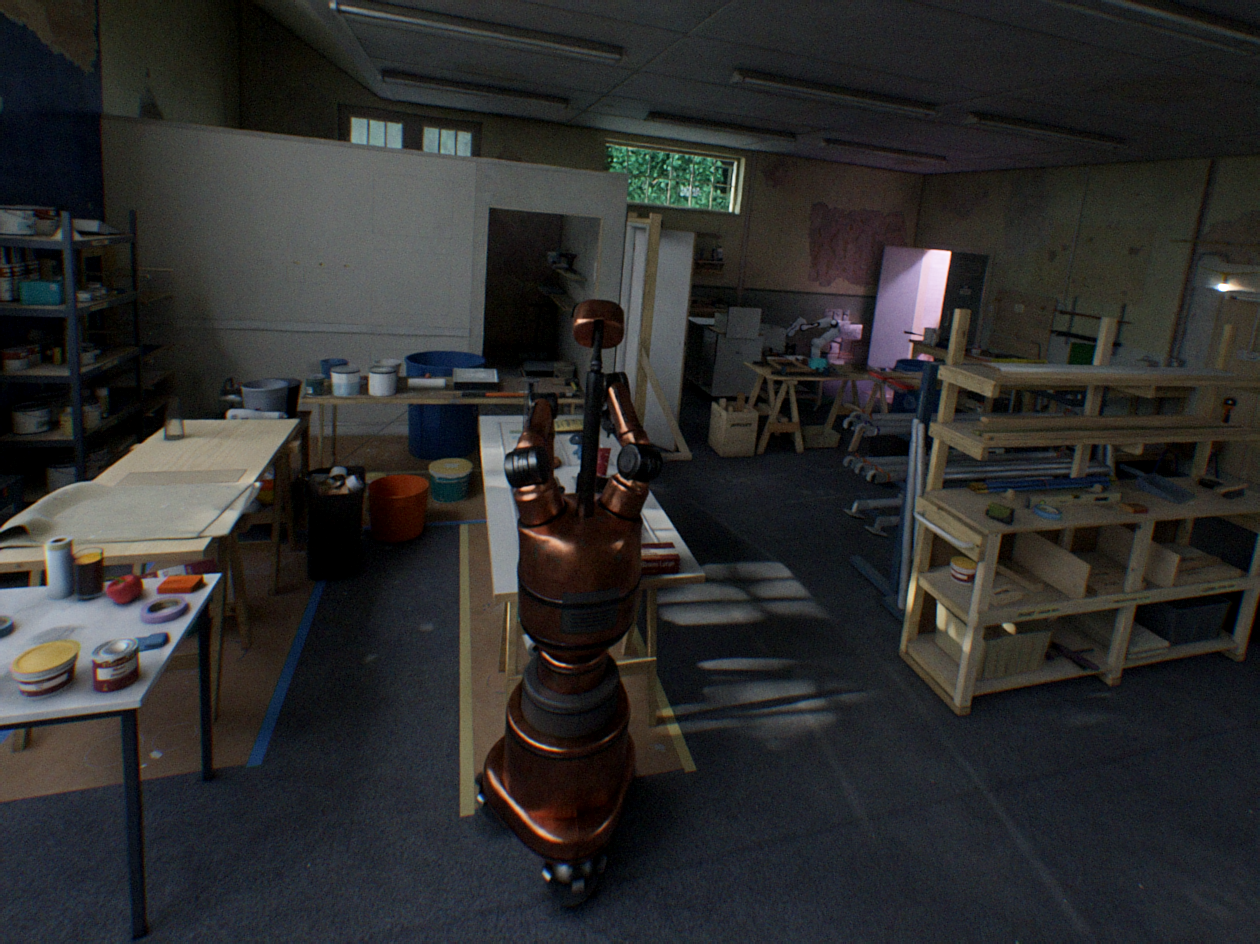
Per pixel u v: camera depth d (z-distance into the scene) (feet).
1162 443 22.809
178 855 6.560
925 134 22.665
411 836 6.983
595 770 6.456
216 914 6.066
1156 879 7.299
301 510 13.813
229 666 9.175
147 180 15.809
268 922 6.040
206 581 7.044
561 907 6.412
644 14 12.390
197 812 7.024
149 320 16.294
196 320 16.612
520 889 6.545
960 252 29.760
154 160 15.781
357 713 8.565
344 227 17.337
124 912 6.011
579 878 6.270
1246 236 20.609
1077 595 10.075
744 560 13.479
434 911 6.268
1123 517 9.924
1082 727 9.572
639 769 8.105
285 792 7.352
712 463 18.832
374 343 18.092
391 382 13.607
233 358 17.074
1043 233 27.768
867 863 7.165
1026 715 9.711
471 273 18.567
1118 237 24.605
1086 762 8.909
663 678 9.766
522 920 6.262
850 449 21.055
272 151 16.513
